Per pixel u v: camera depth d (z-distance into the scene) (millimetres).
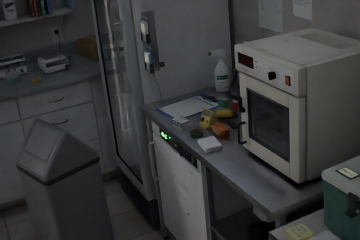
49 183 2668
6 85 3403
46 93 3385
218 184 2416
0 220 3472
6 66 3617
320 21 2304
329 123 1847
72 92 3468
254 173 2016
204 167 2288
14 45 3783
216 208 2455
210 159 2161
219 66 2849
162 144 2739
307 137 1820
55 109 3447
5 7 3569
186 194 2589
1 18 3680
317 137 1839
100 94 3568
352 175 1596
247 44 2047
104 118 3635
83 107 3537
